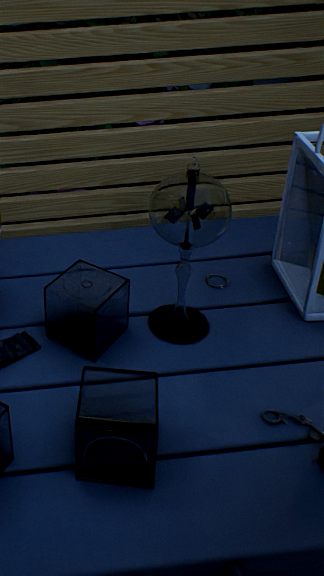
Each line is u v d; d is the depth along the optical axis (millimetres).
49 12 901
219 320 781
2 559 525
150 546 529
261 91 996
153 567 515
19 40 918
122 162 1039
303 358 718
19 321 798
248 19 934
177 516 551
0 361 718
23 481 590
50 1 893
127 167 1043
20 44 921
